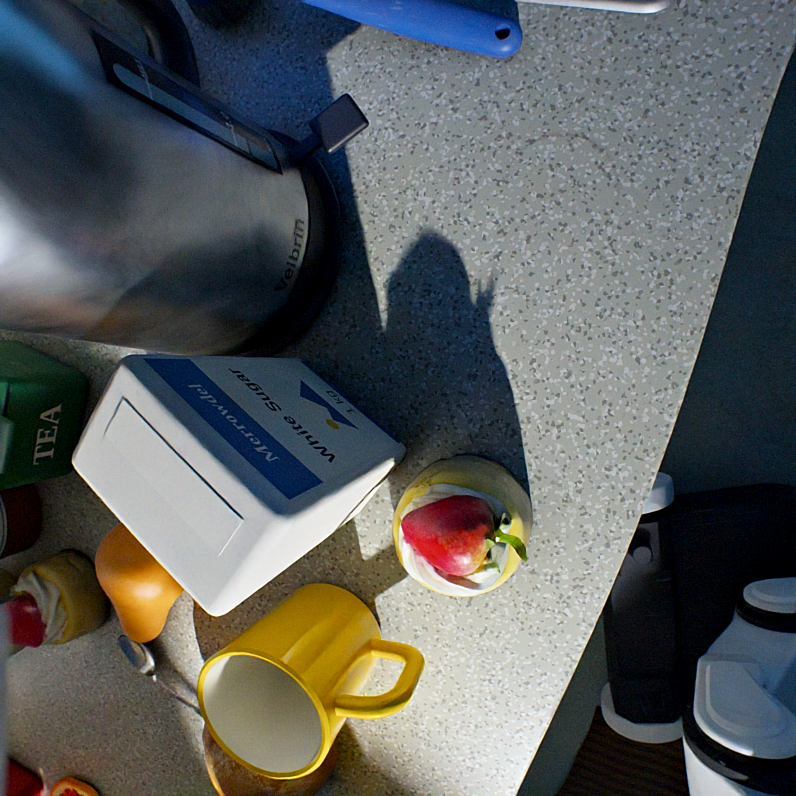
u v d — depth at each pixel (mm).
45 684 425
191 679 368
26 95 123
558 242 267
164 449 170
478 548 227
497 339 281
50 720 427
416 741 314
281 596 335
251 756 246
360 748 327
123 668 391
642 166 251
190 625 363
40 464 349
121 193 156
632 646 933
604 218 259
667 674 909
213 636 357
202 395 186
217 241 206
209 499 165
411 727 314
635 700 916
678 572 919
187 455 167
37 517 398
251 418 197
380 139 292
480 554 228
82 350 376
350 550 317
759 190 967
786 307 970
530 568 284
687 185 245
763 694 542
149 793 395
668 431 258
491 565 241
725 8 232
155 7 234
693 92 240
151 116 162
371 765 326
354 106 255
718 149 239
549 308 272
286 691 299
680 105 242
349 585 319
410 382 298
